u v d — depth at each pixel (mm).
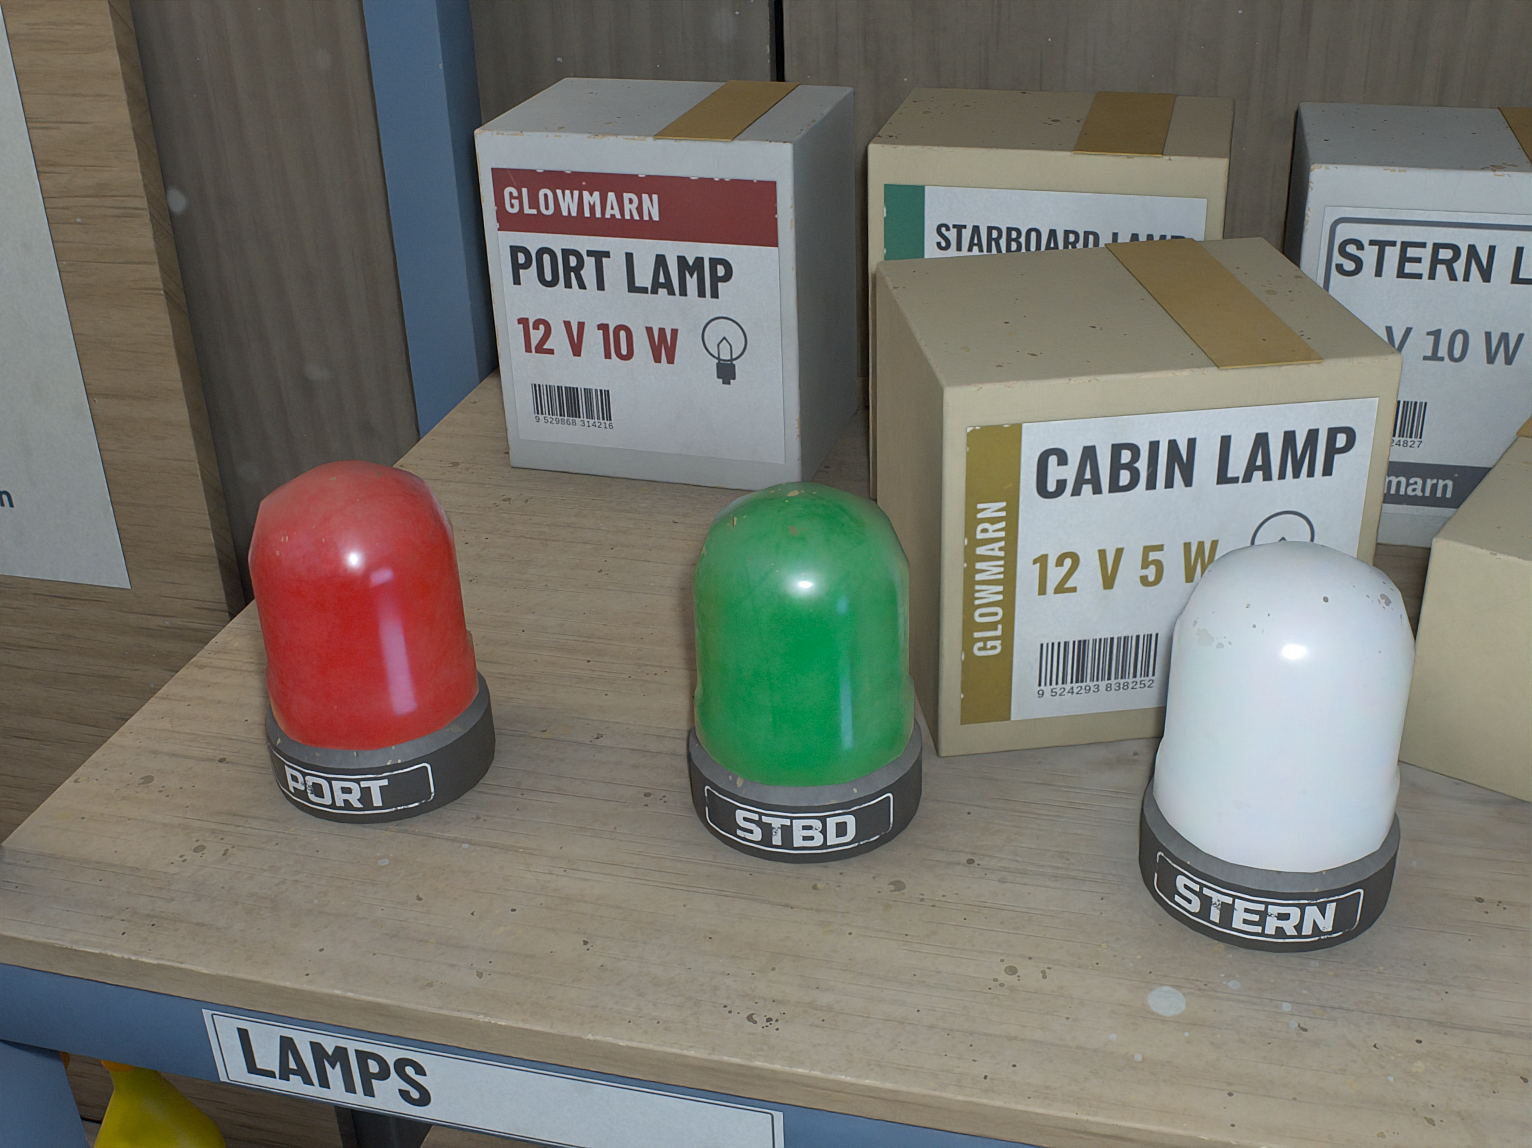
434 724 502
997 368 478
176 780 528
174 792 523
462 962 451
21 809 1081
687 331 666
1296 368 476
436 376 811
